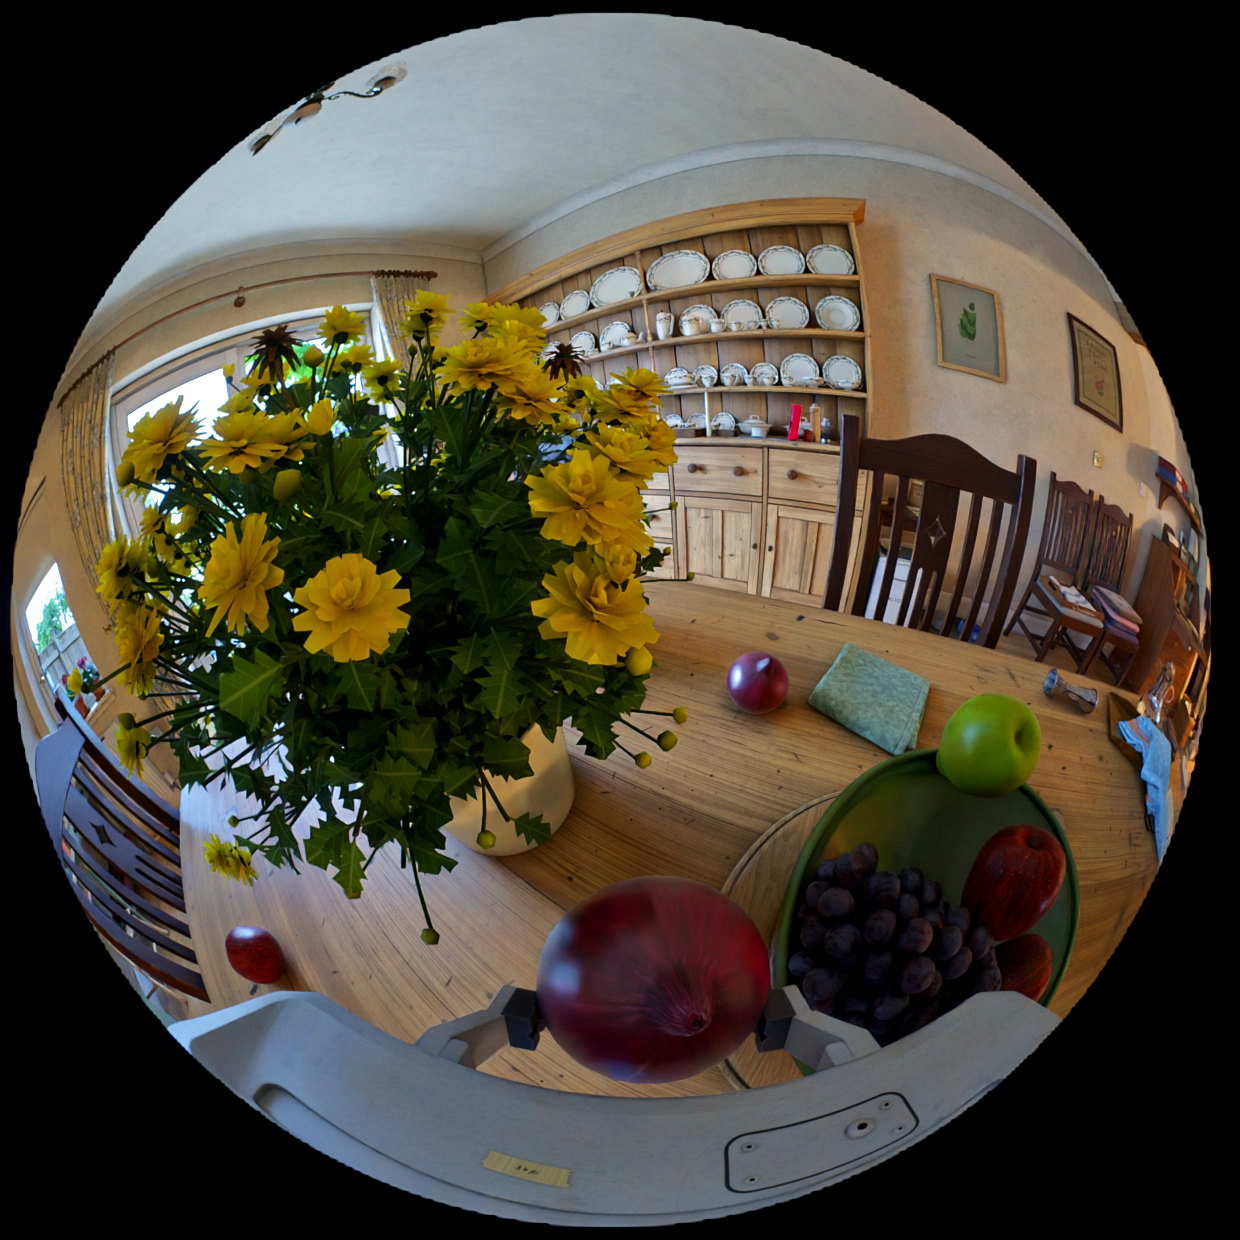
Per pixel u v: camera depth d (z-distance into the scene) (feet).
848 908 0.306
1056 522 2.639
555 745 0.861
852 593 5.057
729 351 5.102
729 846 0.848
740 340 4.861
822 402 4.734
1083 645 2.687
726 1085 0.261
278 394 0.302
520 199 3.724
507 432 0.367
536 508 0.214
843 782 0.925
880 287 2.879
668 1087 0.284
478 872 0.844
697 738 1.219
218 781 1.011
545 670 0.603
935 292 2.253
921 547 1.492
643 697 0.476
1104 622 1.649
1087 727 0.516
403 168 1.642
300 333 3.779
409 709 0.413
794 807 0.903
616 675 0.422
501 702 0.367
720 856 0.826
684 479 5.812
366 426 0.516
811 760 1.033
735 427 5.949
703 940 0.210
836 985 0.228
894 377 3.746
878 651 1.414
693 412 6.226
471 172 2.418
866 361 3.550
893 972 0.206
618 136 1.993
